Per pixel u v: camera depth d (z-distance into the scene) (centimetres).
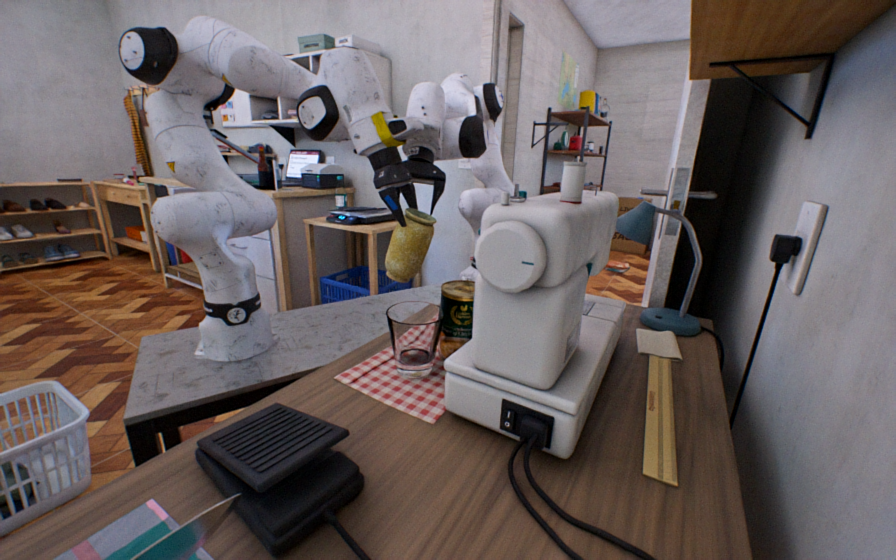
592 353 50.2
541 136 367.8
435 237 230.1
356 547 31.6
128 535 32.8
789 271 53.4
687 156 81.3
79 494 120.7
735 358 79.9
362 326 109.0
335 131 70.2
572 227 37.7
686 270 165.3
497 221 38.9
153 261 340.9
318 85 66.4
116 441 143.5
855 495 29.7
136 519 34.3
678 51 452.2
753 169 104.8
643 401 54.5
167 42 73.6
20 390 129.3
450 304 58.9
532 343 40.1
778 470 45.6
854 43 49.3
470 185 209.6
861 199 38.7
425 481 39.5
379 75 210.4
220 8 281.8
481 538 33.8
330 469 36.4
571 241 38.3
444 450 43.9
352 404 51.5
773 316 59.8
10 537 32.4
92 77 363.5
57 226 354.6
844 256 39.8
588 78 478.2
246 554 31.7
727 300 103.4
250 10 266.1
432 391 54.9
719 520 36.4
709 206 155.6
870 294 33.4
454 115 105.0
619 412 51.8
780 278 60.2
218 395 76.4
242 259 87.2
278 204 208.6
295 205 223.0
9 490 105.4
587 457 43.6
